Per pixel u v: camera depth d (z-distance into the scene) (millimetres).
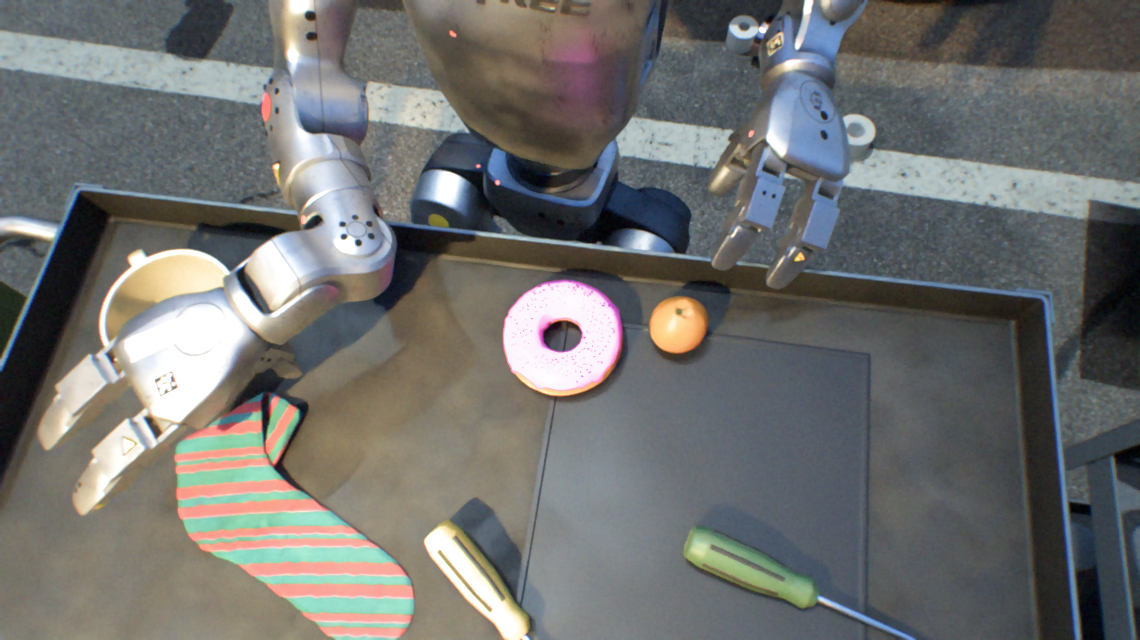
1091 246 1626
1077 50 1810
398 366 712
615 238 879
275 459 675
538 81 617
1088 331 1558
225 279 539
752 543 644
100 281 753
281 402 695
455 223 915
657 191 901
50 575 652
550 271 743
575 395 695
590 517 655
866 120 1698
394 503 666
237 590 643
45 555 659
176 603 641
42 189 1753
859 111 1767
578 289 696
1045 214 1657
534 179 813
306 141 588
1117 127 1731
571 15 541
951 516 649
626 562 641
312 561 648
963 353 700
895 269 1620
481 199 917
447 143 930
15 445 693
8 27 1929
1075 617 572
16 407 691
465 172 896
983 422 677
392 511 663
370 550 650
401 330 725
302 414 690
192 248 763
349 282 563
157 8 1939
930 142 1731
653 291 732
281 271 531
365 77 1843
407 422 692
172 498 673
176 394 521
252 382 710
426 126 1787
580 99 630
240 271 561
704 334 681
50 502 675
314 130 612
